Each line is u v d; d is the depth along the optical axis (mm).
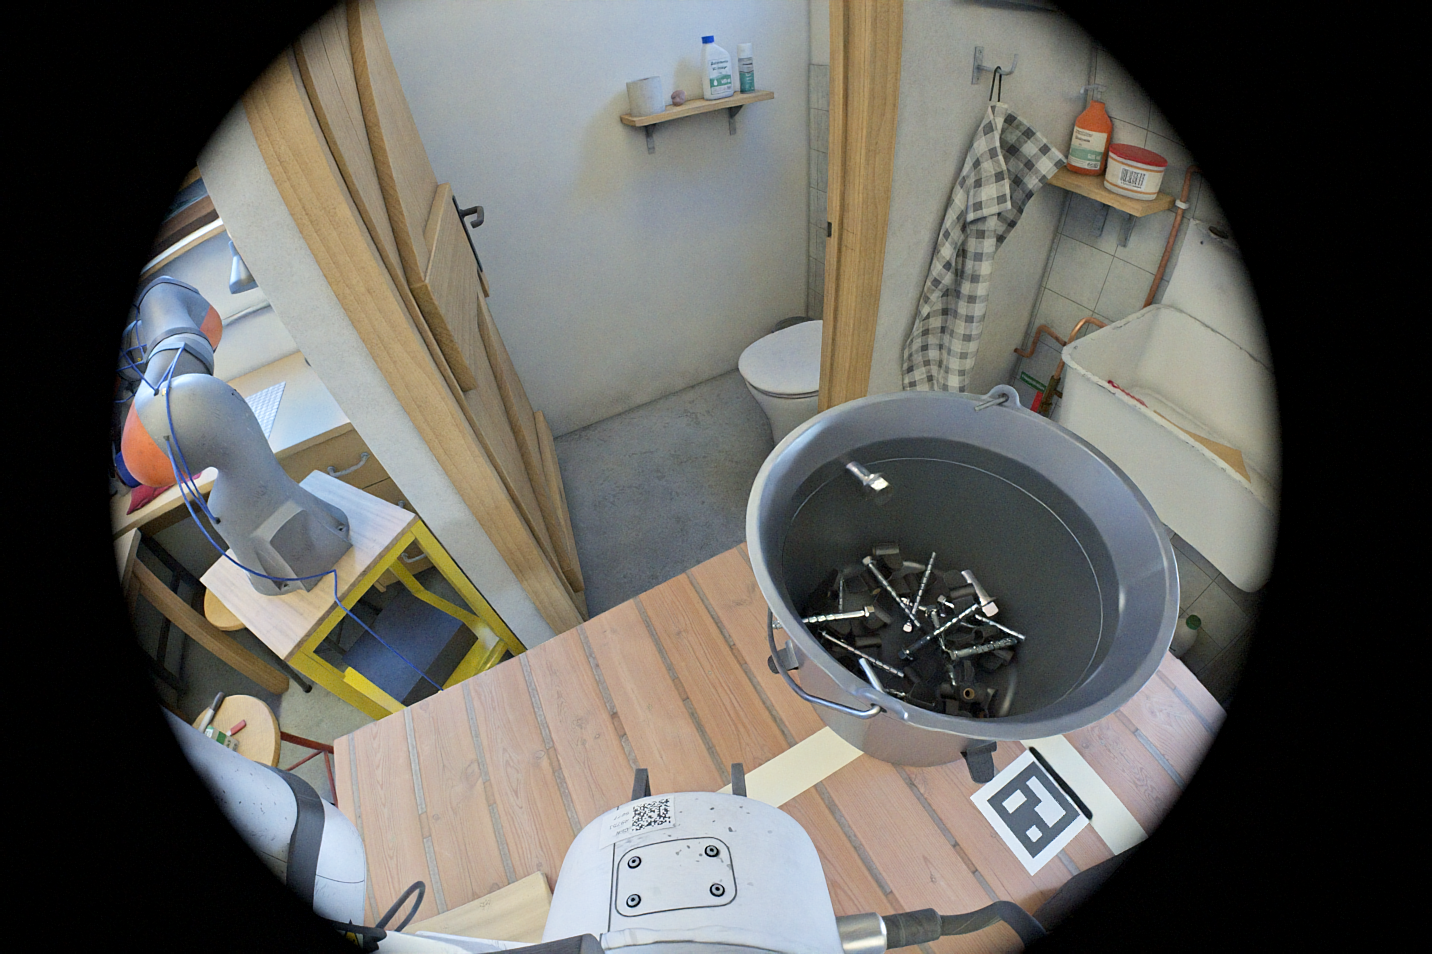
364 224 625
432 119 1363
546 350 1987
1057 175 970
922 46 745
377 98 781
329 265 597
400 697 1213
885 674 511
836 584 557
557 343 1989
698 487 1937
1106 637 338
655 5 1406
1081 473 402
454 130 1406
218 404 760
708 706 515
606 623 597
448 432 817
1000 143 890
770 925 97
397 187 782
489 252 1674
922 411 474
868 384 1220
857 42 721
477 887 414
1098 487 389
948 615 522
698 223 1929
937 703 462
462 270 1150
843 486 512
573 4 1320
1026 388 1455
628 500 1935
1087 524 397
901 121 820
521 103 1438
